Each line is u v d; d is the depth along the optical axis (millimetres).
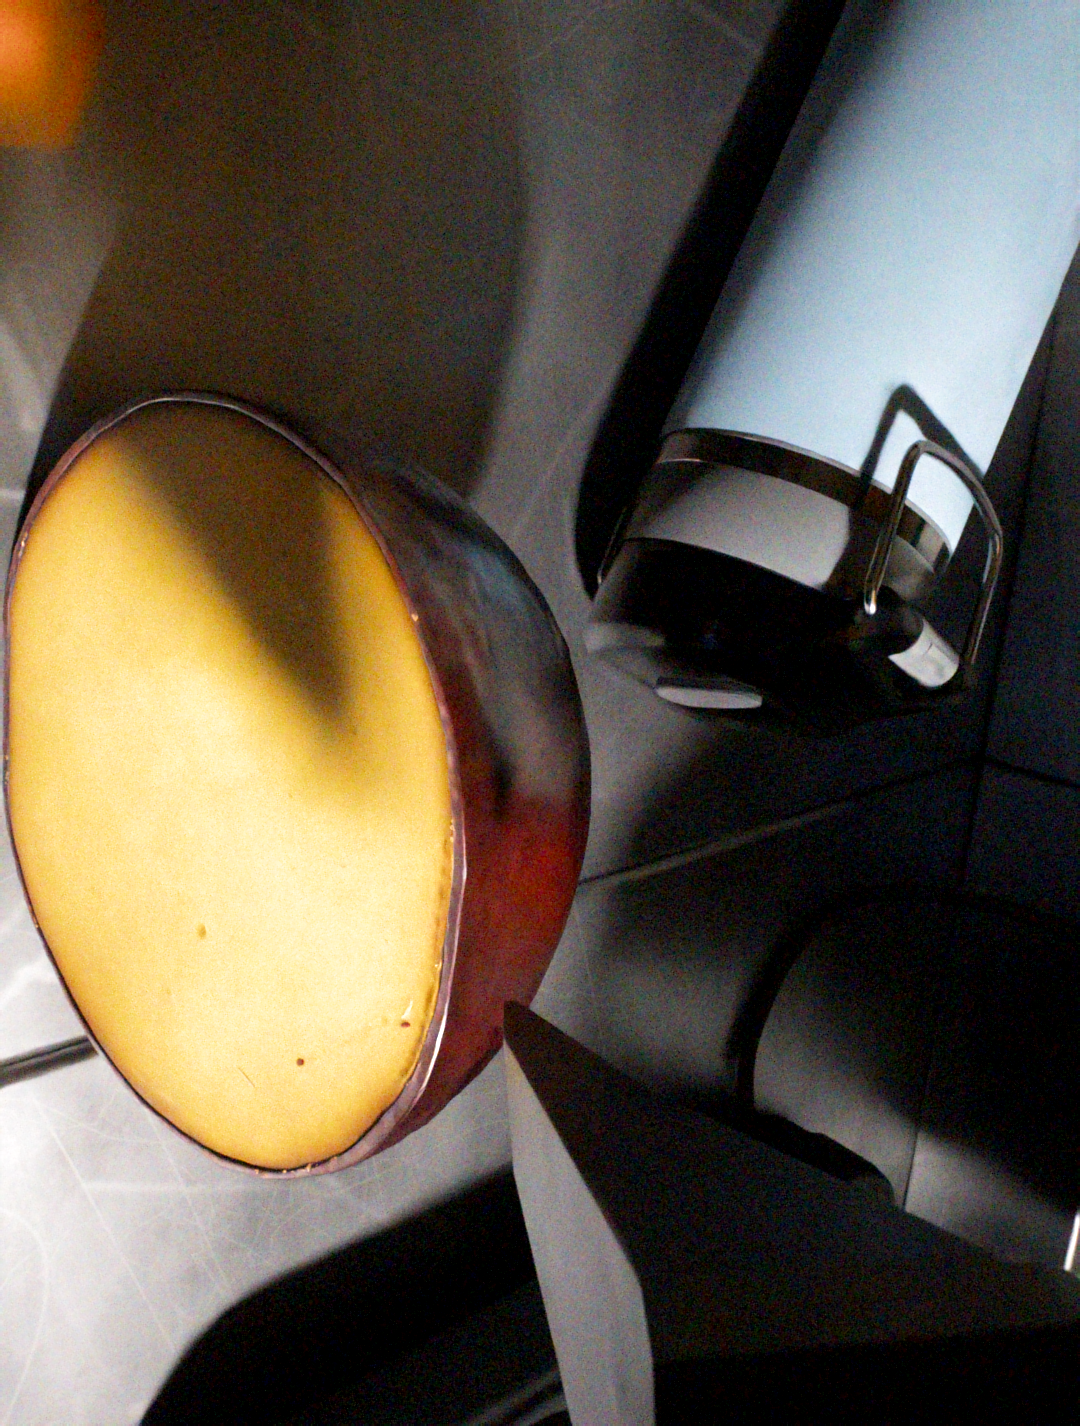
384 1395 329
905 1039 532
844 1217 80
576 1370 106
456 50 266
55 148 219
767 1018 442
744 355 285
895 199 278
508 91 277
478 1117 362
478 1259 379
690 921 405
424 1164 352
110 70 222
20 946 254
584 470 323
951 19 283
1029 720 490
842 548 272
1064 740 480
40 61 213
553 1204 107
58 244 223
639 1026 402
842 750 439
